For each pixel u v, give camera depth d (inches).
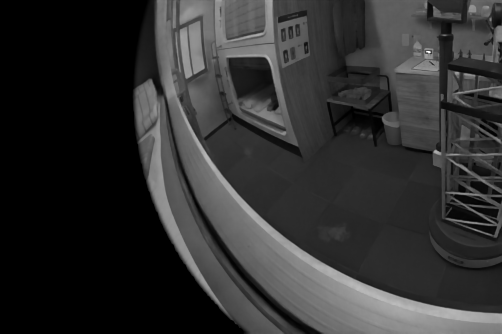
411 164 82.89
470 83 72.21
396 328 2.46
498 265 44.91
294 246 4.14
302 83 74.28
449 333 2.45
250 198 50.33
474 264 41.82
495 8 34.92
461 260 41.93
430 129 82.01
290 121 69.28
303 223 50.07
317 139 84.77
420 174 78.19
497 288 38.05
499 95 38.80
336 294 2.98
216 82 79.34
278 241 3.92
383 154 87.20
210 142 68.35
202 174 4.40
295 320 2.37
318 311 2.27
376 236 52.27
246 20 60.99
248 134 85.44
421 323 2.69
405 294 35.96
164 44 8.13
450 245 42.44
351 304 2.84
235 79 94.83
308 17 71.55
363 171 77.10
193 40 54.21
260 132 84.23
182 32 42.94
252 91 103.34
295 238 43.73
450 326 2.65
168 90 9.96
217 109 80.92
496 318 2.91
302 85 74.38
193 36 53.50
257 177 61.28
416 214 61.55
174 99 9.73
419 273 42.58
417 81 75.93
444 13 82.86
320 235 47.98
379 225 56.14
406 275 41.57
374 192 68.31
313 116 81.99
